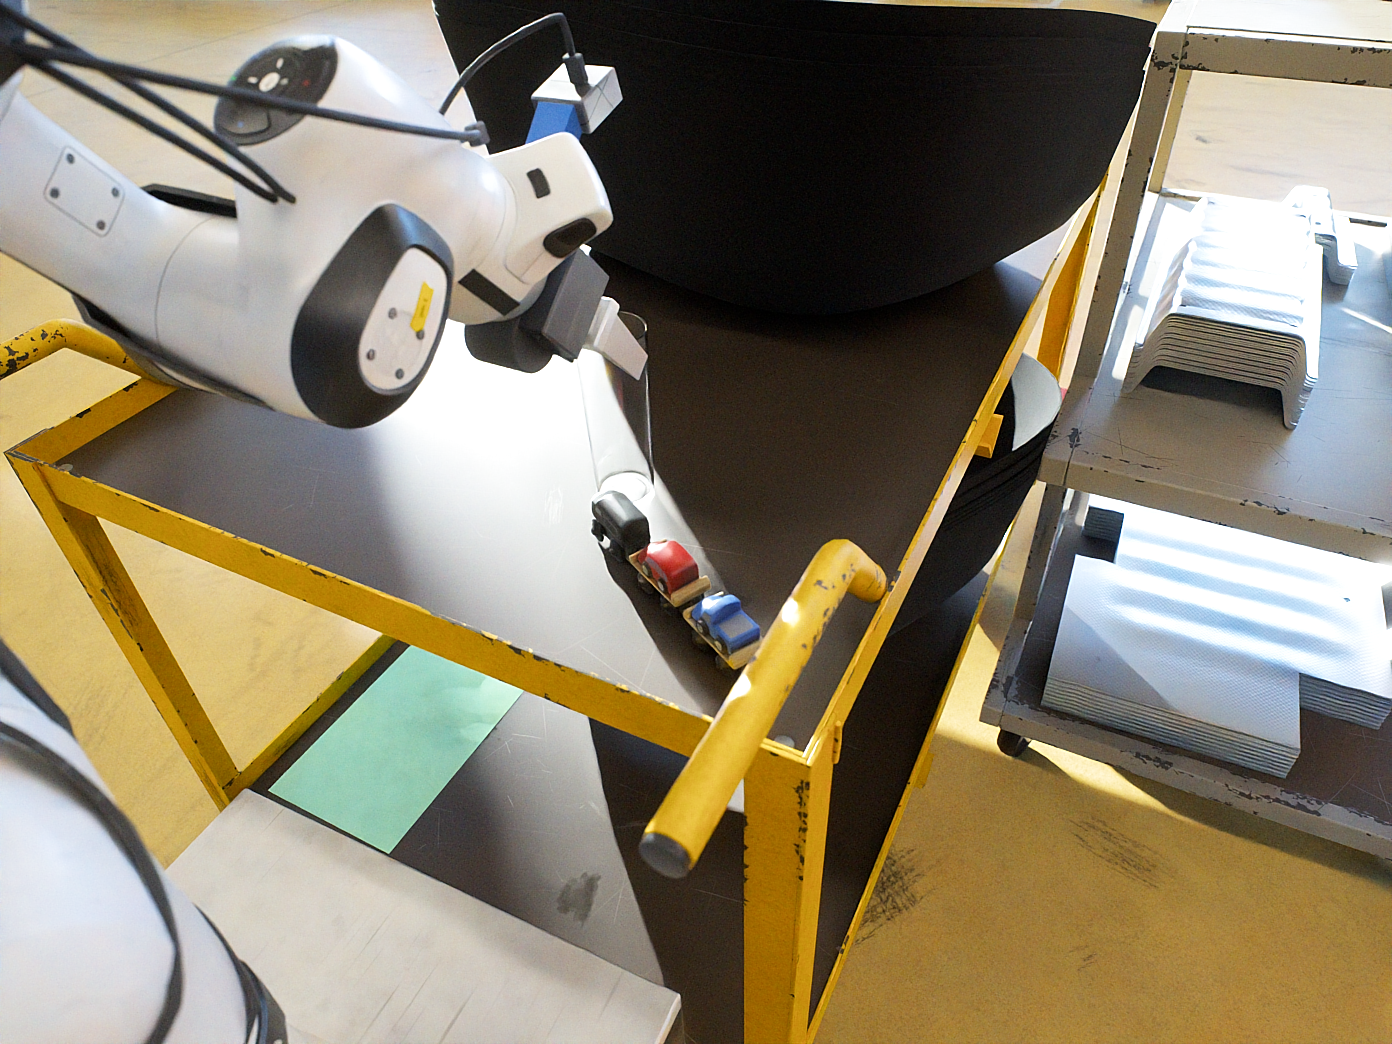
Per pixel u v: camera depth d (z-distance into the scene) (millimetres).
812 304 960
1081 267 1450
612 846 1162
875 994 1215
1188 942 1249
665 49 794
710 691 649
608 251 1080
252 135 417
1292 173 3413
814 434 886
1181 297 1131
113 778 1523
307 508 827
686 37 779
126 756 1557
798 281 921
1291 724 1242
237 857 696
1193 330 1105
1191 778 1261
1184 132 3804
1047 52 822
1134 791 1433
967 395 929
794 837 616
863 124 787
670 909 1096
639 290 1138
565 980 617
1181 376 1216
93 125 4516
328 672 1688
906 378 958
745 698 478
